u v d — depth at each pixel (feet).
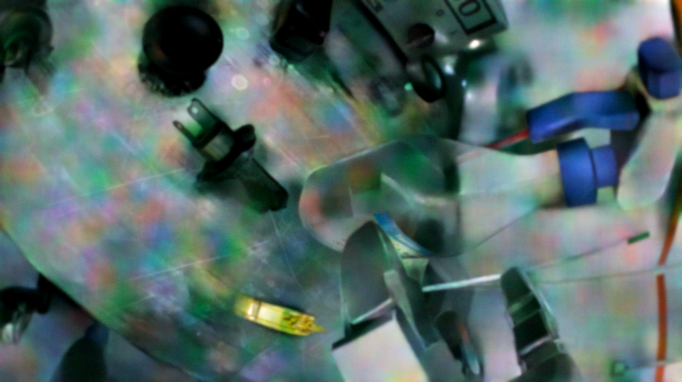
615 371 2.051
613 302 2.837
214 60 0.515
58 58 0.320
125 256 0.399
